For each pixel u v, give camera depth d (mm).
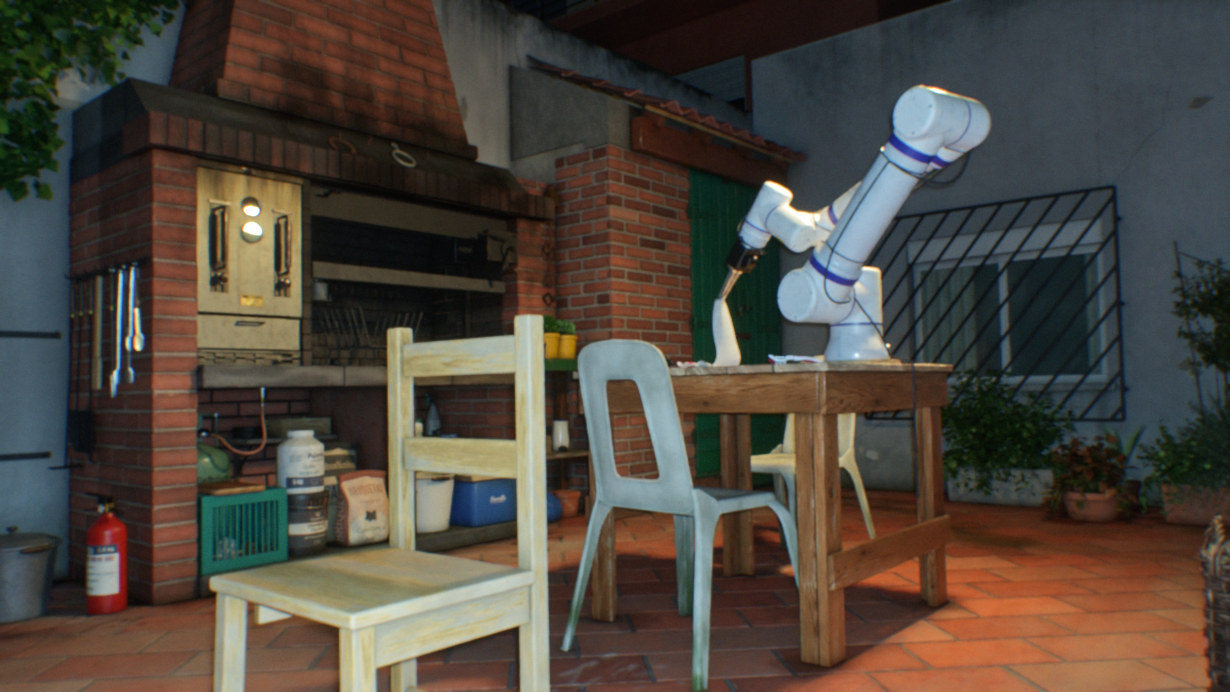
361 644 1117
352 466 4006
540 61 5895
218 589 1330
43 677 2330
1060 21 5407
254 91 3705
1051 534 4199
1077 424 5310
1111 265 5205
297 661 2426
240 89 3659
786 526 2463
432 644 1212
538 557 1364
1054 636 2528
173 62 4064
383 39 4325
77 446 3533
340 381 3669
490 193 4340
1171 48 5025
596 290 5203
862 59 6247
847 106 6316
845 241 2482
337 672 2323
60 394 3663
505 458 1411
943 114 2236
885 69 6135
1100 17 5264
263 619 1381
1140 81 5123
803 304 2577
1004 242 5620
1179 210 4987
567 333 5121
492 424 4650
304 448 3615
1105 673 2192
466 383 4188
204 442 3975
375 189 3869
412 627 1187
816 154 6470
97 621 2908
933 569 2876
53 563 3042
